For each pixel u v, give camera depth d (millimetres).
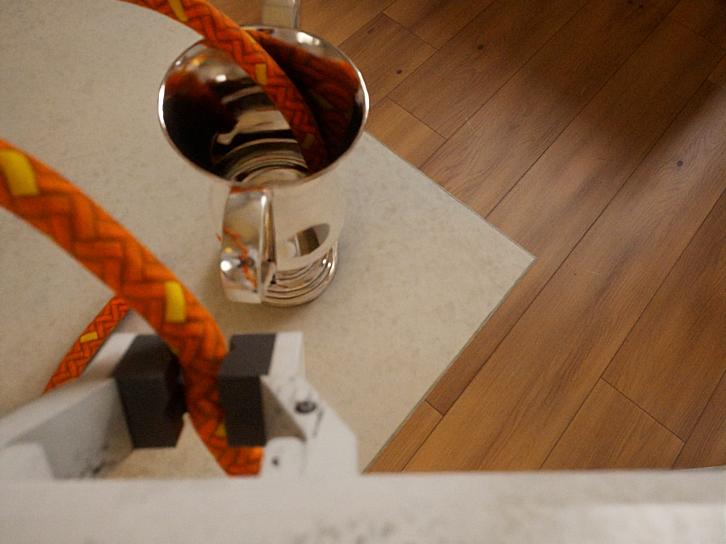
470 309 268
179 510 60
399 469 932
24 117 292
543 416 991
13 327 245
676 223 1192
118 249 88
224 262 144
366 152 301
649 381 1036
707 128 1313
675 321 1093
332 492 63
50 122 292
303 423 84
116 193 277
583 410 1002
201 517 59
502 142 1243
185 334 97
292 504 61
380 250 277
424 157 1207
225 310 257
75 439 91
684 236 1179
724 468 815
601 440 982
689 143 1289
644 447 984
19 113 292
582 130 1278
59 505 61
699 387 1040
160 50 319
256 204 146
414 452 946
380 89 1277
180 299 96
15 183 81
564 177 1217
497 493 63
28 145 285
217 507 61
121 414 99
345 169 296
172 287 95
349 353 253
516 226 1154
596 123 1290
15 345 242
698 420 1013
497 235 287
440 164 1203
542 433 978
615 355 1052
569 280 1111
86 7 327
